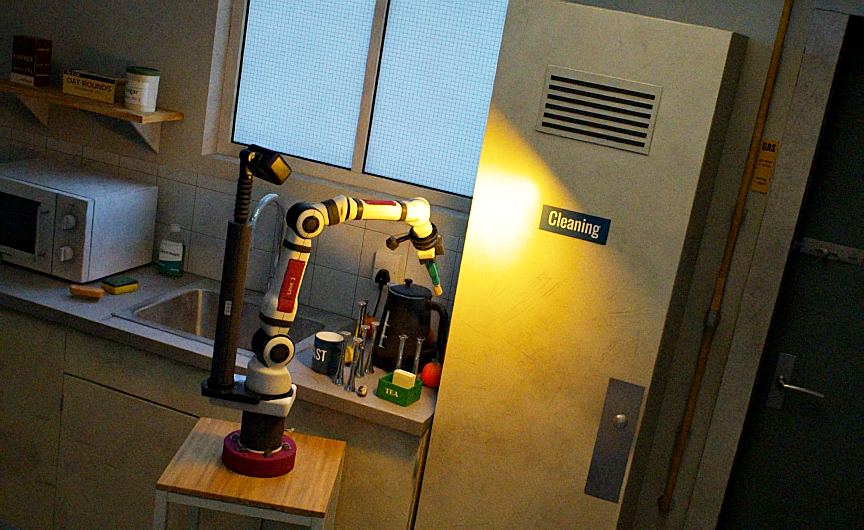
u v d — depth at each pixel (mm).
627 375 2378
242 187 2204
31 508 3063
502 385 2487
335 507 2631
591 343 2392
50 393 2951
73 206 3003
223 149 3360
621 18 2228
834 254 2863
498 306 2452
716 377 2877
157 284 3211
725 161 2757
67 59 3396
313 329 3139
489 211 2414
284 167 2222
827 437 2979
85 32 3352
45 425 2981
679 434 2899
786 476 3041
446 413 2552
